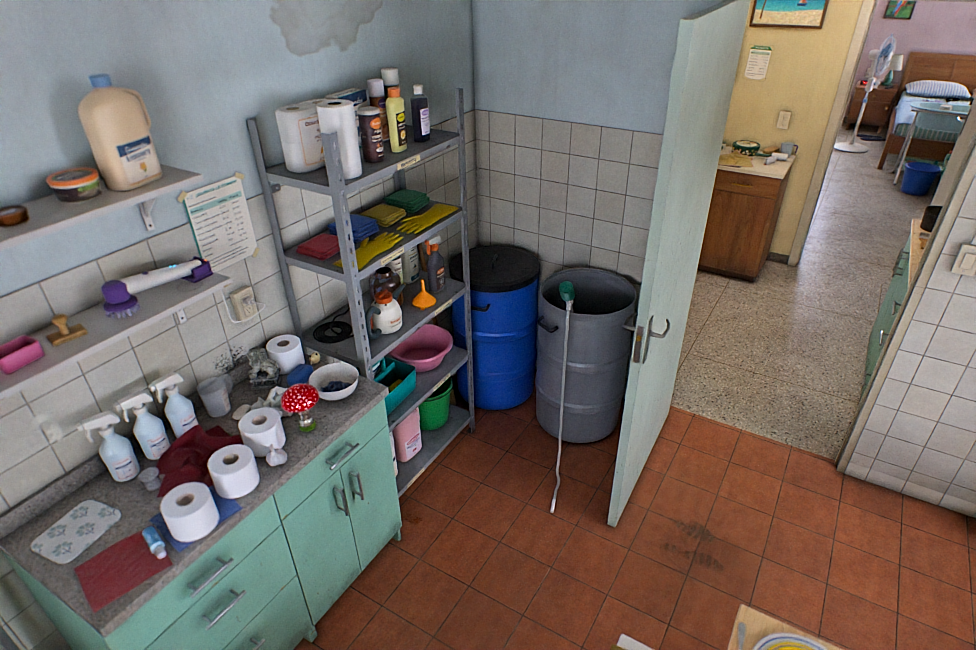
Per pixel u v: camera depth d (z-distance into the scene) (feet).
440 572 8.306
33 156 4.833
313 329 8.063
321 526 6.893
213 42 5.853
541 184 10.055
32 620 5.888
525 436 10.540
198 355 6.687
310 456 6.247
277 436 6.185
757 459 10.024
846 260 16.038
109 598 4.864
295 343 7.342
